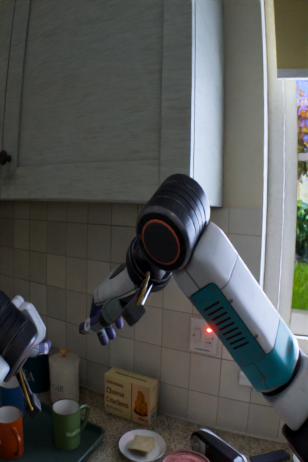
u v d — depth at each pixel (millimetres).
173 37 637
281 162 972
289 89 970
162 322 1006
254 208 883
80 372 1157
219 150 857
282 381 357
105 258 1093
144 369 1038
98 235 1103
